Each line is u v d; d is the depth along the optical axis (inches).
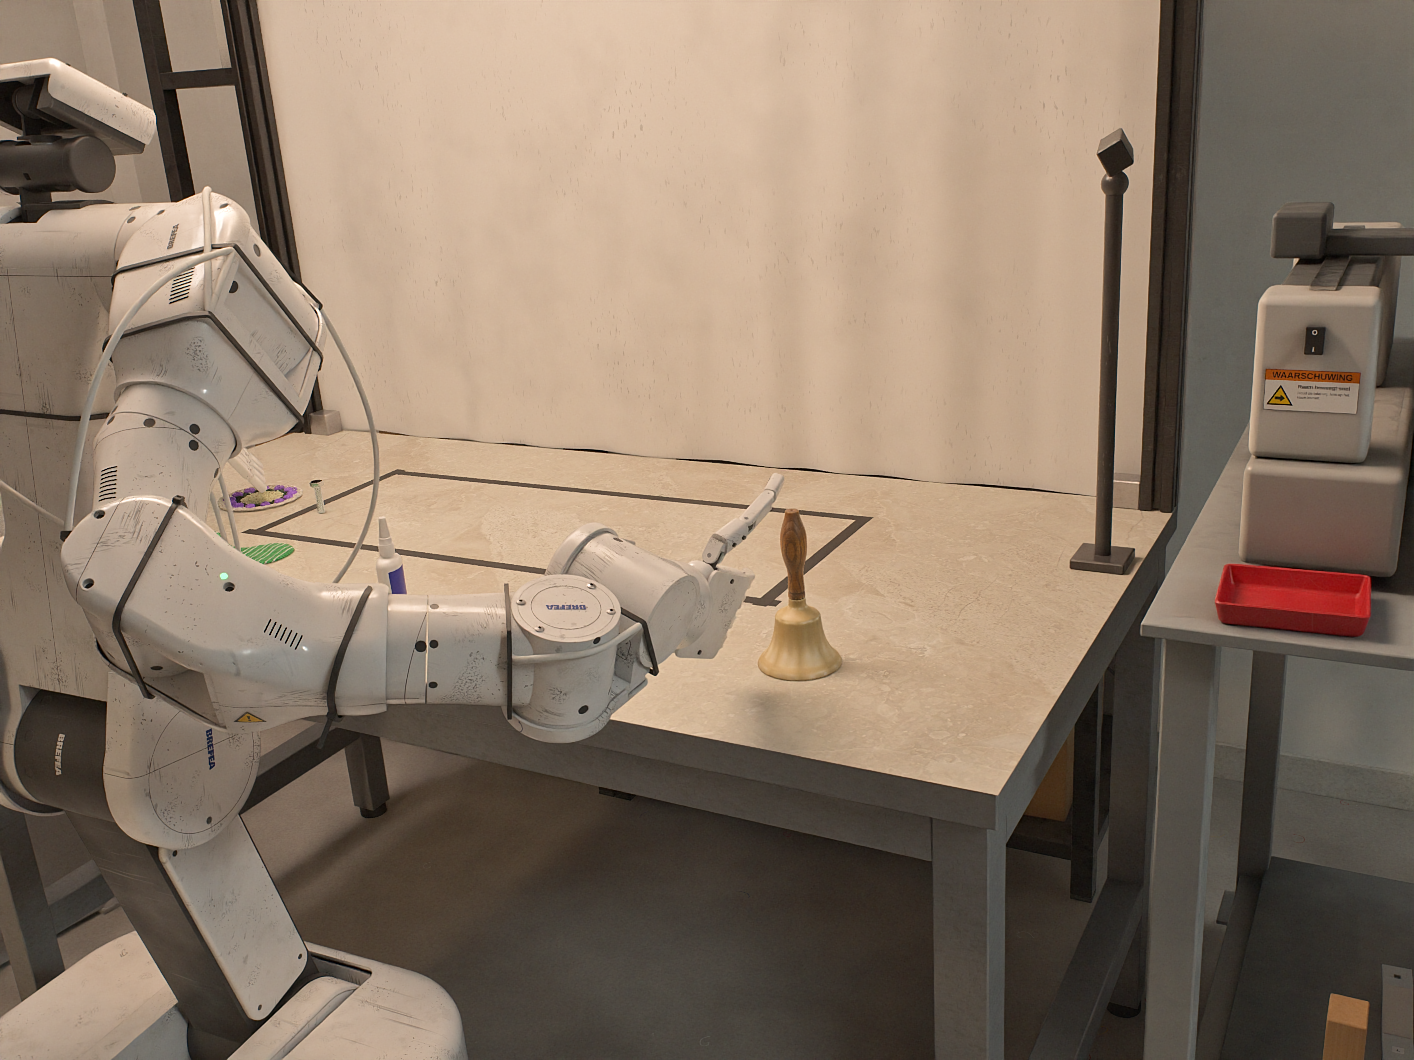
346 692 35.22
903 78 66.82
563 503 73.40
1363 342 41.63
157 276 39.00
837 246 71.12
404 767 107.99
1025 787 46.72
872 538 64.91
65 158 44.17
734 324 75.87
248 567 34.79
